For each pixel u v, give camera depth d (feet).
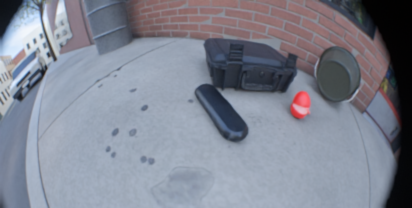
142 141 1.055
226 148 0.986
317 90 1.566
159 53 2.438
